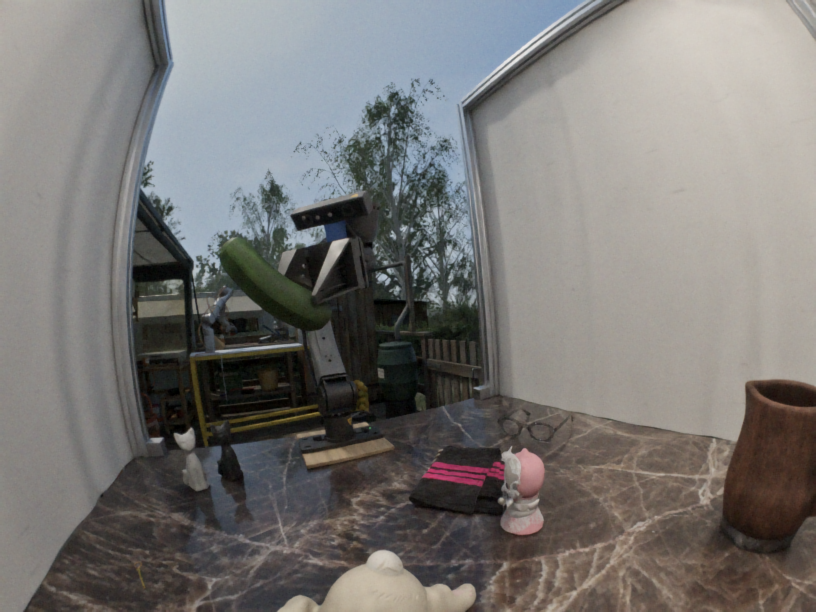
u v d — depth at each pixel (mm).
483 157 960
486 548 294
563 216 719
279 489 440
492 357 971
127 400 474
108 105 324
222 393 2878
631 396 578
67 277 301
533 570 244
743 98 278
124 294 480
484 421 743
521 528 309
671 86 401
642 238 541
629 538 250
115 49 262
